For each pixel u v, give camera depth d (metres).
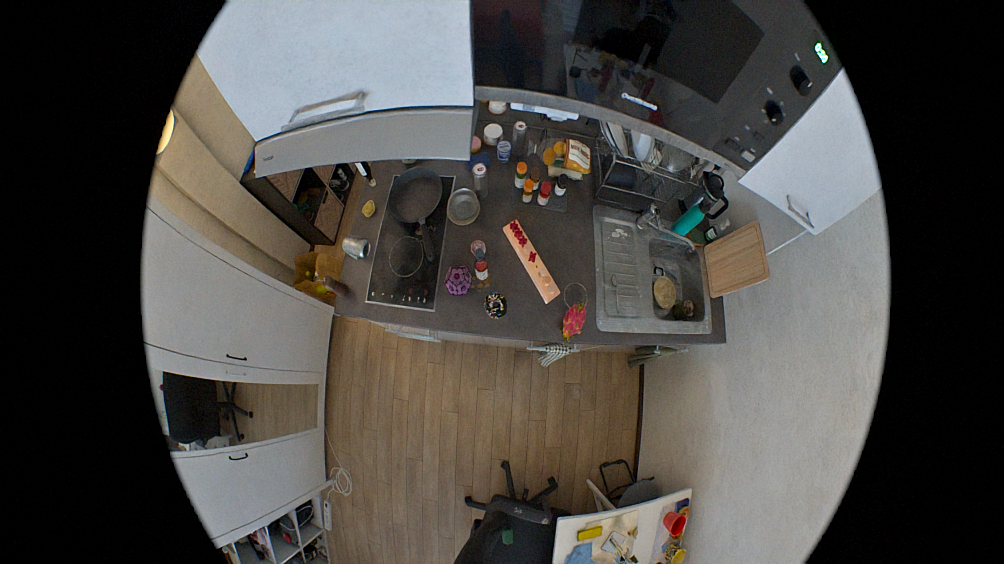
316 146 0.367
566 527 0.851
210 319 0.488
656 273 1.174
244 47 0.133
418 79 0.316
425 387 1.638
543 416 1.658
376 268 0.899
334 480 1.347
